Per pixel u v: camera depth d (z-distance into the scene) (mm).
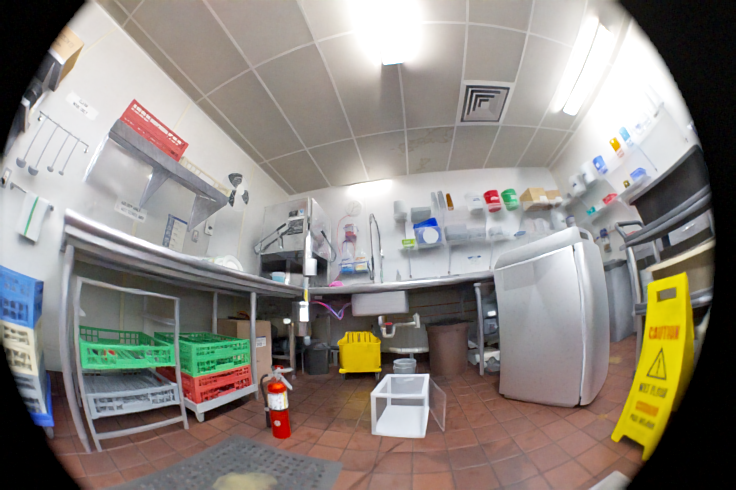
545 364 725
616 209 1151
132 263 578
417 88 1590
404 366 1631
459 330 1647
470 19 818
